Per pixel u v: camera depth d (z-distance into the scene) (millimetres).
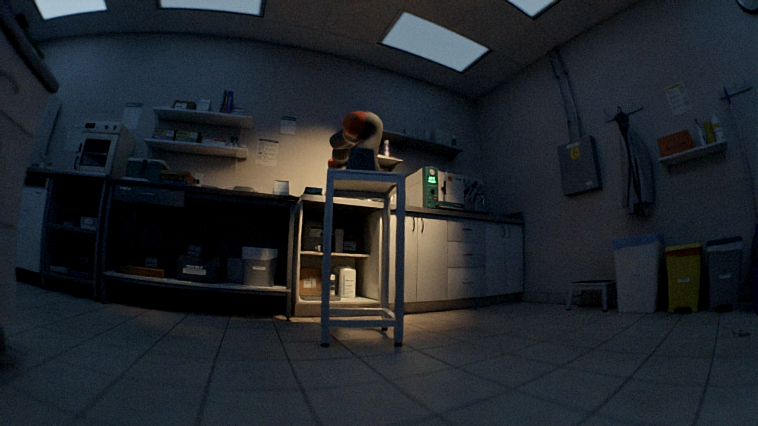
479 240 2770
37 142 1430
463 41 2799
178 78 2370
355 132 1716
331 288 2430
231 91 2400
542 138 2883
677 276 1248
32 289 1015
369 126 1702
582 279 2310
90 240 1834
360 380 923
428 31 2699
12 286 362
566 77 2498
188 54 2431
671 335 866
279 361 1055
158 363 771
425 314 2400
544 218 2818
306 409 674
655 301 1399
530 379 831
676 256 1271
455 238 2651
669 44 1376
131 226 2047
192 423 483
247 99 2659
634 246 1597
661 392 461
